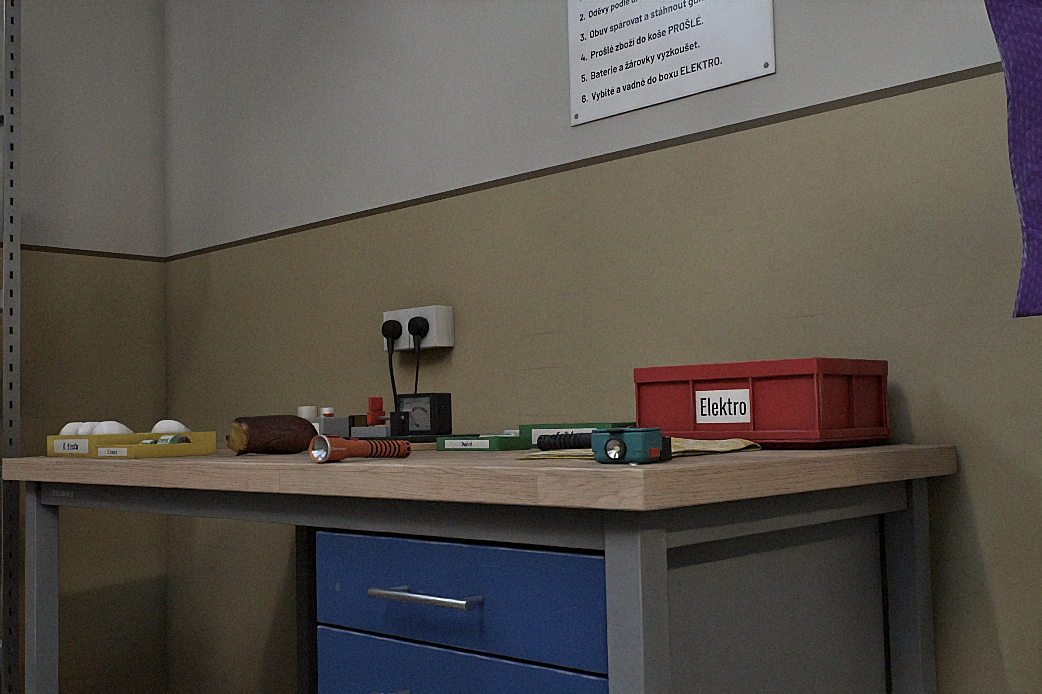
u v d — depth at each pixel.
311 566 2.485
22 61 2.872
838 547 1.461
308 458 1.621
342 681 1.429
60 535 2.870
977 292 1.551
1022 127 0.986
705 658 1.238
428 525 1.320
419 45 2.390
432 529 1.315
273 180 2.761
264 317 2.772
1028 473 1.497
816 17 1.735
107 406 2.980
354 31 2.549
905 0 1.635
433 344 2.258
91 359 2.956
